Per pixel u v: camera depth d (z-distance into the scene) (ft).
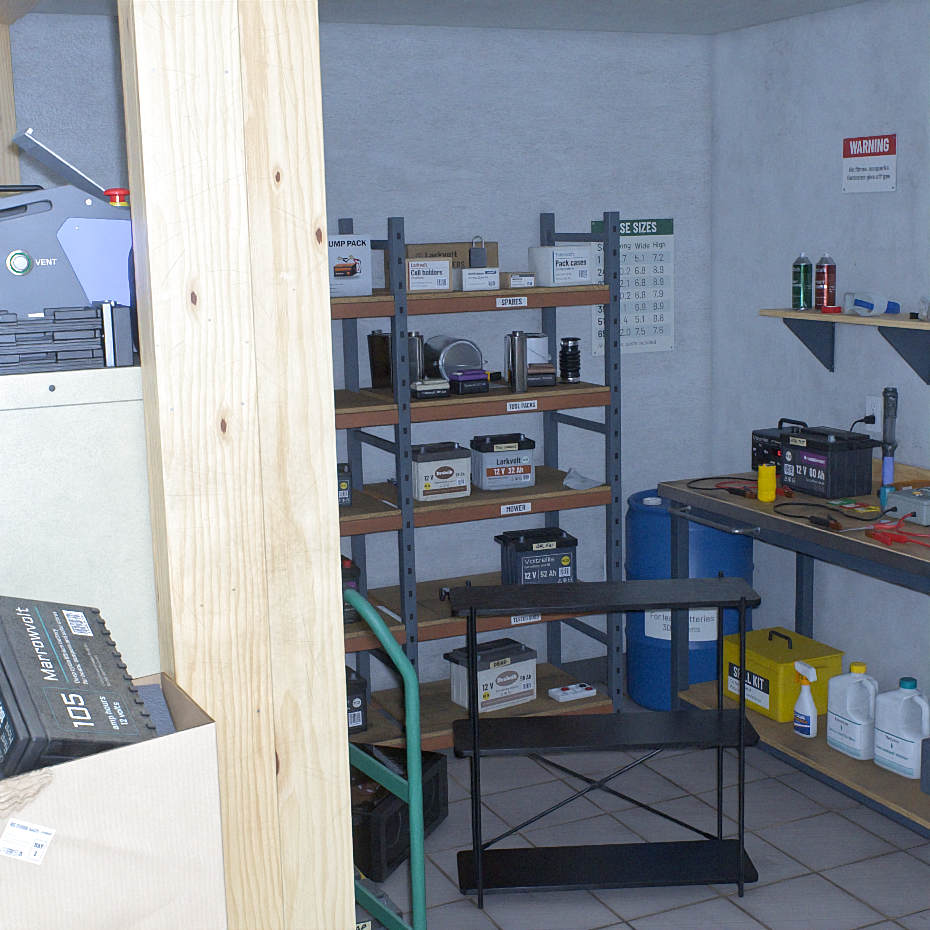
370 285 14.897
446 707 16.407
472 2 14.446
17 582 6.688
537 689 16.945
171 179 6.335
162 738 5.789
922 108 14.538
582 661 18.214
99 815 5.723
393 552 16.912
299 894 7.114
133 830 5.791
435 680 17.390
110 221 7.033
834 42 15.653
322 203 6.651
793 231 16.604
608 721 12.870
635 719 12.902
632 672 17.452
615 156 17.378
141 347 6.671
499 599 12.354
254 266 6.561
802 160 16.336
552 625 17.792
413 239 16.448
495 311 17.010
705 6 15.165
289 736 6.969
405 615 15.277
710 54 17.722
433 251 15.732
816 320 15.971
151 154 6.284
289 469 6.772
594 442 17.834
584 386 15.983
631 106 17.370
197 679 6.719
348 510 15.125
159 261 6.365
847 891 12.609
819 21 15.846
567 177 17.150
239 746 6.855
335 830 7.146
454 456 15.574
